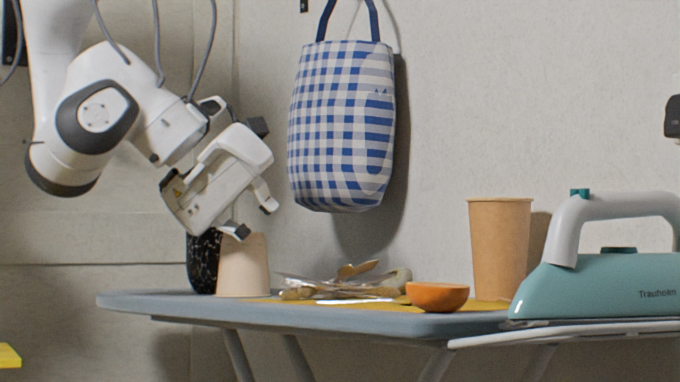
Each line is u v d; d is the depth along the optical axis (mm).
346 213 2540
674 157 1951
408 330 1715
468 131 2288
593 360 2059
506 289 2069
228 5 2820
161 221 2726
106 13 2688
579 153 2093
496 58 2241
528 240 2099
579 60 2098
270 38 2749
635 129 2008
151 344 2713
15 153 2584
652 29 1989
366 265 2113
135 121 2101
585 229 2079
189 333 2756
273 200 2142
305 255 2636
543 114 2154
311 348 2612
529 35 2183
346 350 2528
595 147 2068
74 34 2180
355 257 2515
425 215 2366
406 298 2182
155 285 2722
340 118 2344
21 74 2595
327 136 2350
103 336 2662
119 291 2486
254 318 1982
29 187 2595
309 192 2377
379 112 2348
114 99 2075
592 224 2068
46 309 2604
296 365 2345
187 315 2128
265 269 2266
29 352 2584
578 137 2095
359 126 2335
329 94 2356
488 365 2234
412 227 2392
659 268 1743
